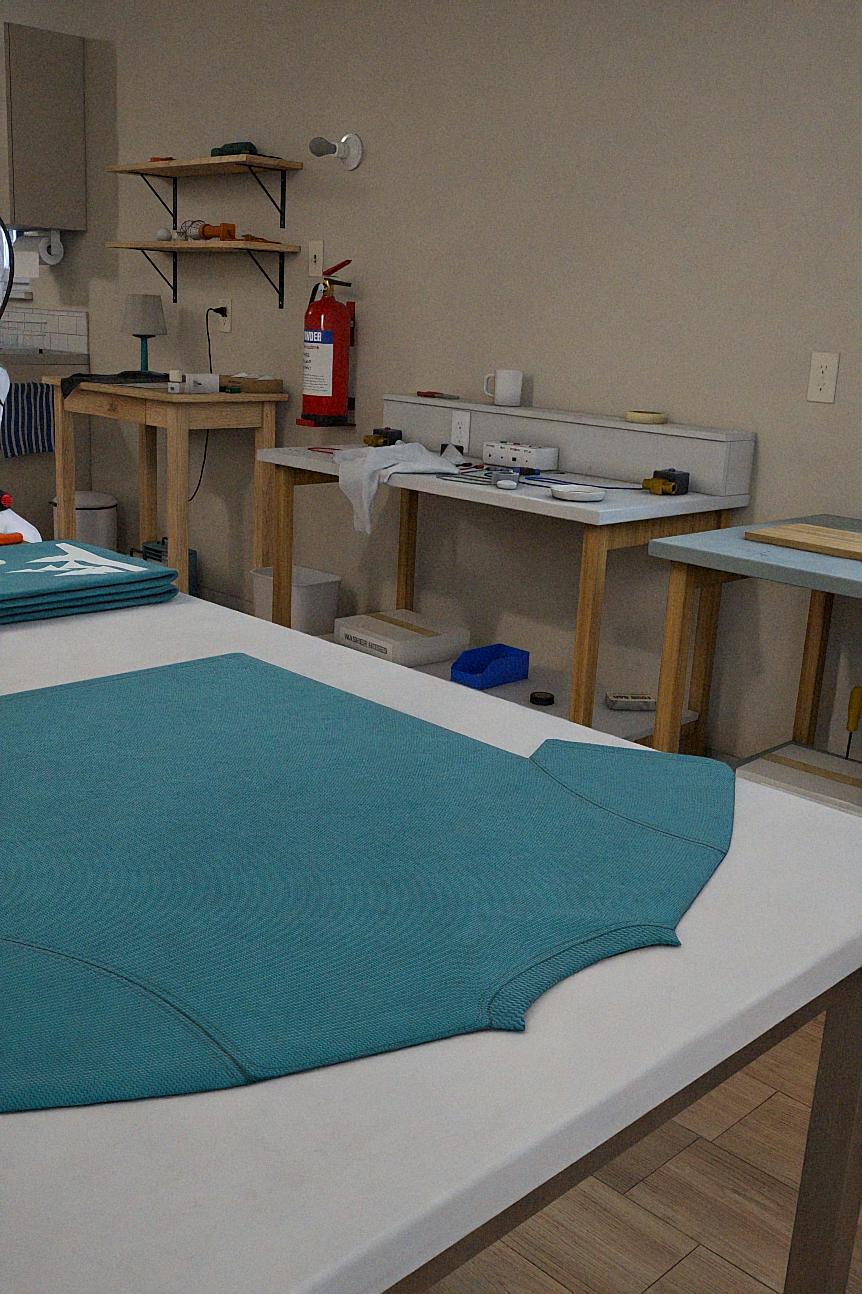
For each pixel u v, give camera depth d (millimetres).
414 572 3922
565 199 3350
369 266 3922
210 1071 650
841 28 2750
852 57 2743
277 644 1490
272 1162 590
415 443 3258
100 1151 591
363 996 729
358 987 738
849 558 2372
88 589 1588
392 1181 582
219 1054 665
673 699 2529
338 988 736
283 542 3526
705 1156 1798
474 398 3691
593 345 3357
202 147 4433
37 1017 690
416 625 3597
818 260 2871
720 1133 1851
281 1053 669
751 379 3038
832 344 2878
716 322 3083
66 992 717
